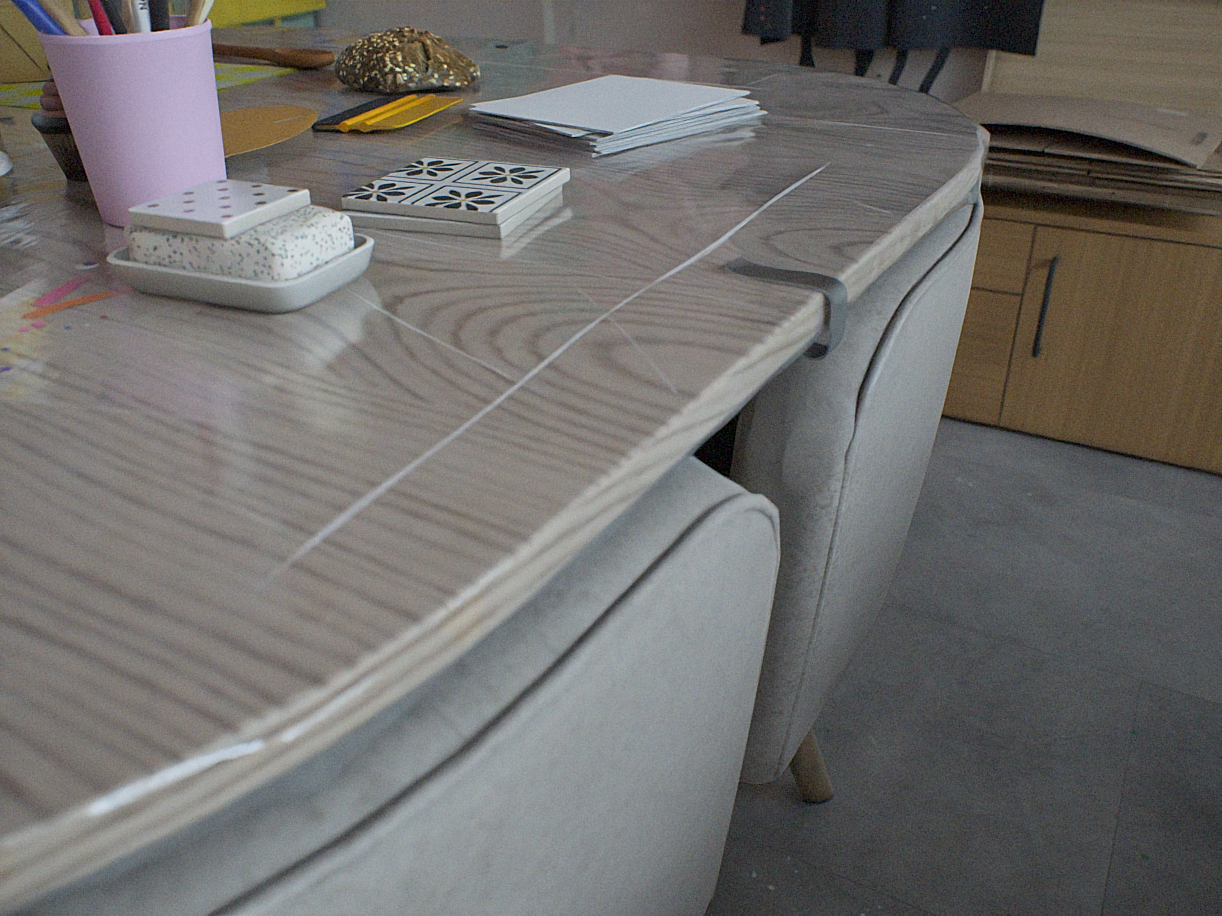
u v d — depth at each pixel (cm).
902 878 106.9
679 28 232.0
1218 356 166.7
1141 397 175.4
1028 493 171.5
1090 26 191.9
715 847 51.4
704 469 40.0
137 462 31.8
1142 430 177.8
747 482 54.9
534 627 30.1
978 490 172.5
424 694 27.4
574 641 30.3
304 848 23.7
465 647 26.5
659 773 37.9
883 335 52.6
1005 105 181.2
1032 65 198.2
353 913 24.4
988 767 119.9
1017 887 105.8
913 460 65.6
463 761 26.0
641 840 38.5
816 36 207.9
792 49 222.0
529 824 29.4
